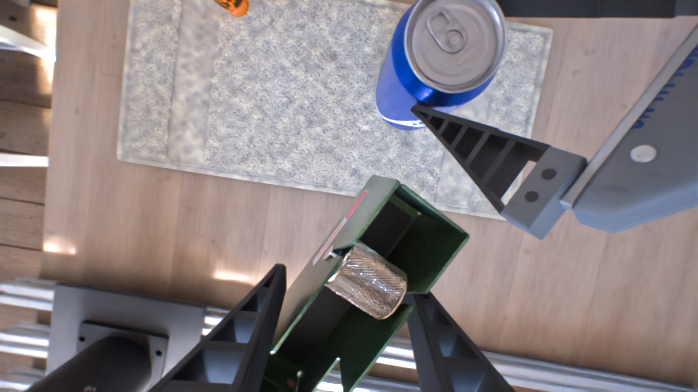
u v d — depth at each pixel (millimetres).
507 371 273
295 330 158
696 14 107
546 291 288
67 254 279
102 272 281
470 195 274
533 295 288
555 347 294
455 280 286
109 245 279
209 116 265
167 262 281
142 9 256
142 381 246
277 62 261
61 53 262
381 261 119
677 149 84
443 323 107
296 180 271
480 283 286
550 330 292
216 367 89
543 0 138
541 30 261
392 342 276
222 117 265
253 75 262
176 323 259
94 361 223
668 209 92
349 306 163
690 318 292
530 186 110
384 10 258
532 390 298
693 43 95
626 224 98
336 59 262
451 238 116
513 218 112
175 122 265
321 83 263
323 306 158
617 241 284
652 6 113
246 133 267
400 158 270
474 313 289
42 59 977
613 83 270
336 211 278
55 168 271
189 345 261
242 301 104
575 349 294
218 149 268
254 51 260
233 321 98
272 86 263
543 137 274
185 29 258
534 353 294
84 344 255
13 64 977
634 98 272
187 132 266
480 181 126
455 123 147
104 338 252
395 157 270
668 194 83
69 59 263
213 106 264
